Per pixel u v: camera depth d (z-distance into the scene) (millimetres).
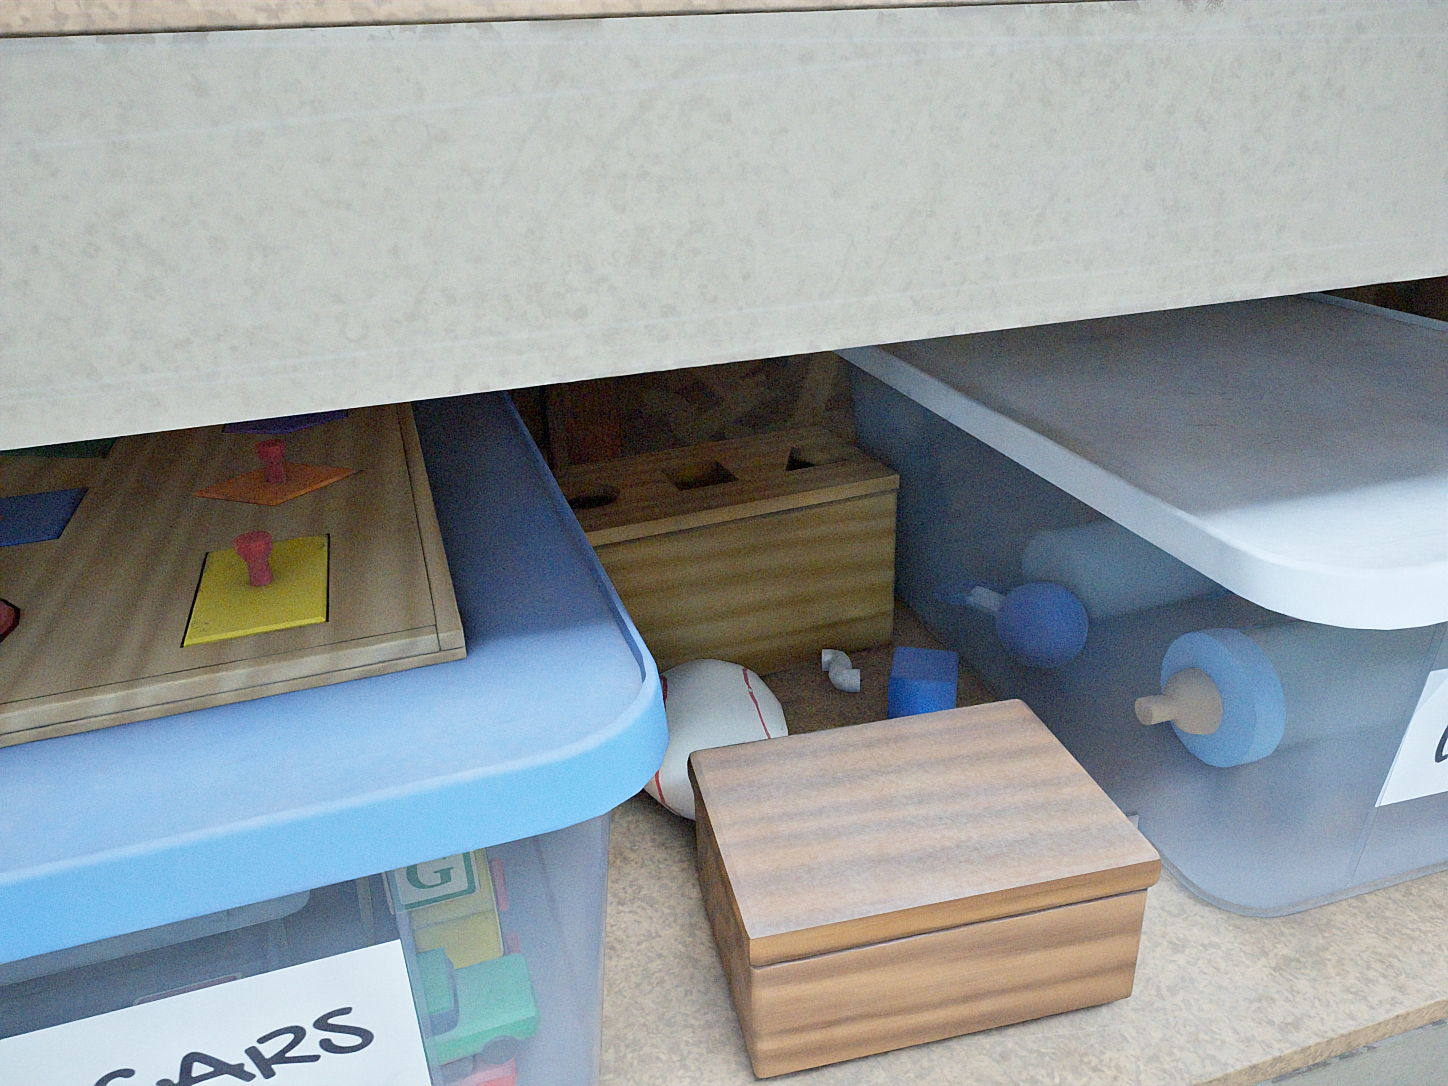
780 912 339
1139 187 224
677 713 462
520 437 487
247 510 391
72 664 291
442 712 280
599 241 195
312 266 182
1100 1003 380
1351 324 613
